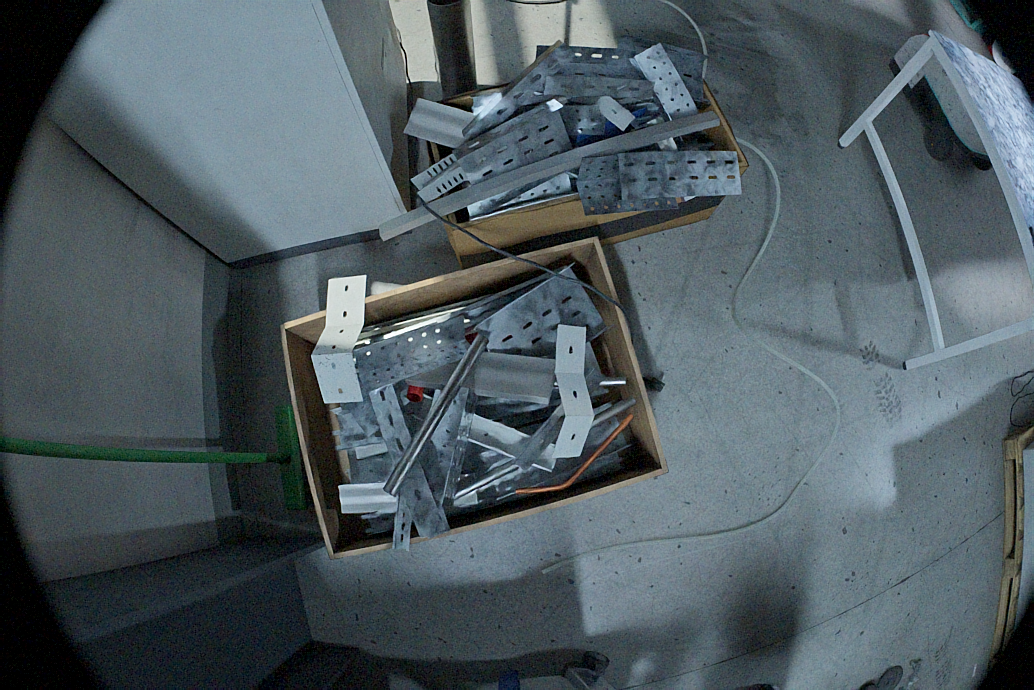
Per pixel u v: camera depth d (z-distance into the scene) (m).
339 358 0.961
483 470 1.188
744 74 1.591
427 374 1.033
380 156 1.006
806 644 1.219
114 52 0.440
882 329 1.421
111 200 0.754
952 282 1.479
